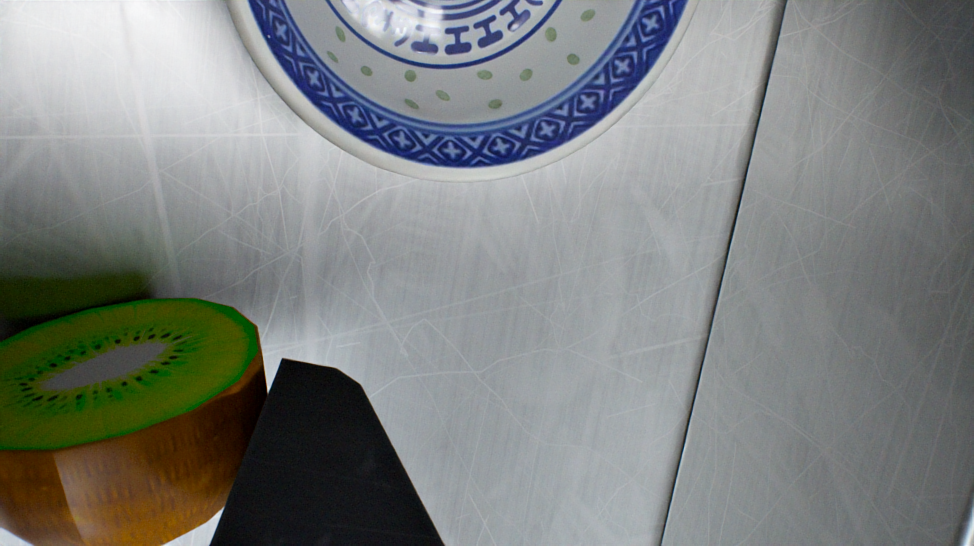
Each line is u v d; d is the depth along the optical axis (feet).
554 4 0.754
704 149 0.877
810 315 0.822
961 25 0.705
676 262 0.901
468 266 0.823
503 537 0.919
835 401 0.796
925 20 0.731
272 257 0.758
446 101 0.721
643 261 0.887
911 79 0.741
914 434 0.730
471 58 0.743
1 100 0.657
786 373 0.844
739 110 0.878
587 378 0.902
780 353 0.851
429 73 0.728
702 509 0.934
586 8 0.748
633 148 0.849
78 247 0.702
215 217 0.732
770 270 0.864
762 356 0.870
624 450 0.943
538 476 0.913
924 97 0.730
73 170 0.686
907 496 0.733
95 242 0.705
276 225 0.751
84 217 0.698
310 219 0.760
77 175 0.688
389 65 0.713
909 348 0.736
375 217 0.779
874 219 0.767
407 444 0.851
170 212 0.719
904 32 0.748
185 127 0.706
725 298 0.914
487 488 0.896
